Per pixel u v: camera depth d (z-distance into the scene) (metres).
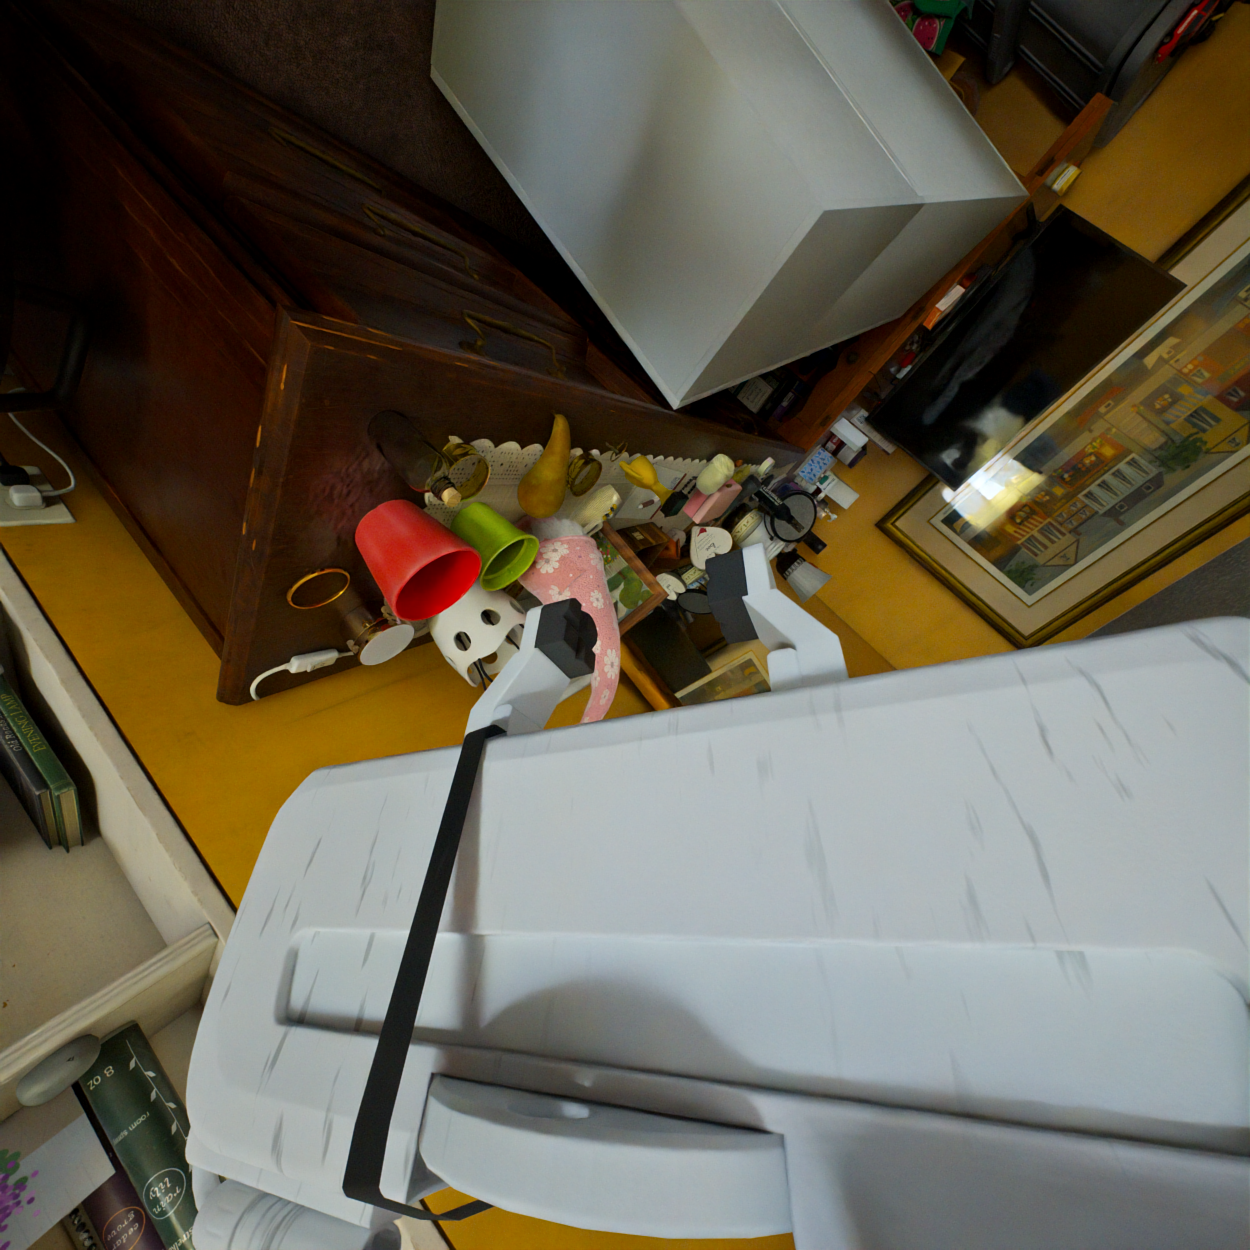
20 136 0.524
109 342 0.545
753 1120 0.057
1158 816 0.056
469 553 0.542
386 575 0.483
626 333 0.891
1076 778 0.061
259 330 0.392
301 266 0.430
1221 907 0.050
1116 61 1.292
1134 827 0.056
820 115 0.719
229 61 0.731
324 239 0.515
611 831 0.084
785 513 1.523
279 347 0.347
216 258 0.397
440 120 0.963
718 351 0.795
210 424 0.480
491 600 0.697
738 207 0.671
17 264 0.620
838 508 2.279
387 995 0.089
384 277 0.572
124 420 0.580
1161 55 1.267
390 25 0.819
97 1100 0.426
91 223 0.495
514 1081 0.070
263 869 0.119
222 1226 0.089
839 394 1.768
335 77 0.819
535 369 0.718
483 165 1.076
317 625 0.585
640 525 1.118
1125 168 1.592
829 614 2.332
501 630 0.679
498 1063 0.072
